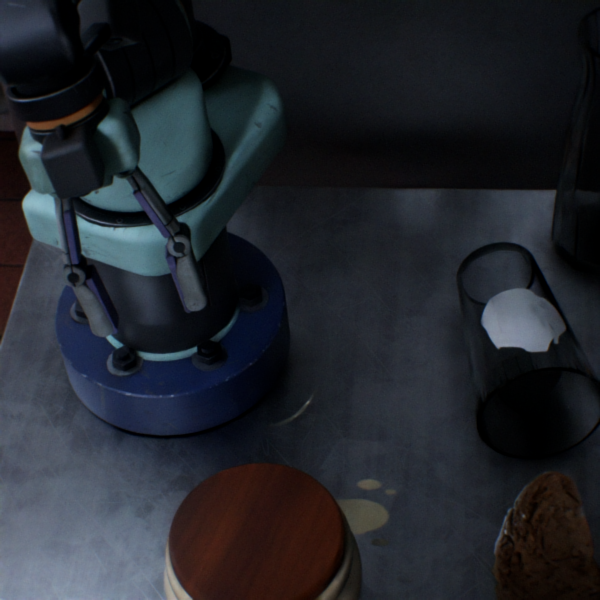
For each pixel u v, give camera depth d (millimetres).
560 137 1184
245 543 826
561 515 953
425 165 1223
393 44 1130
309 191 1195
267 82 1002
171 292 975
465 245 1140
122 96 851
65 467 1025
